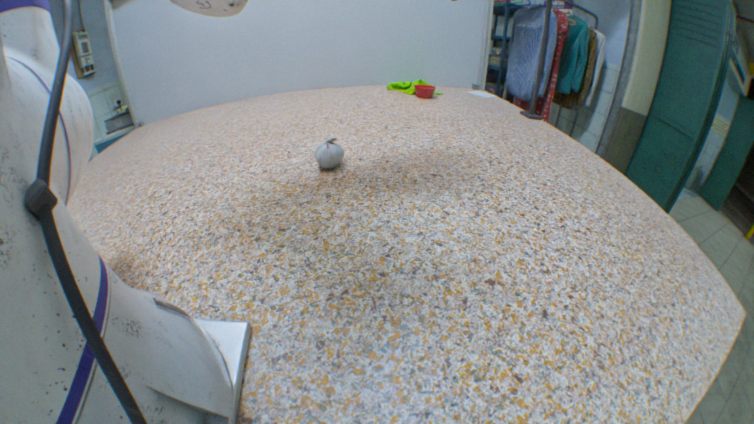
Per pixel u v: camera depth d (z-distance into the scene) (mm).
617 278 203
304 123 614
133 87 844
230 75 935
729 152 1136
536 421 118
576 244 252
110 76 1207
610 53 1107
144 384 76
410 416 137
